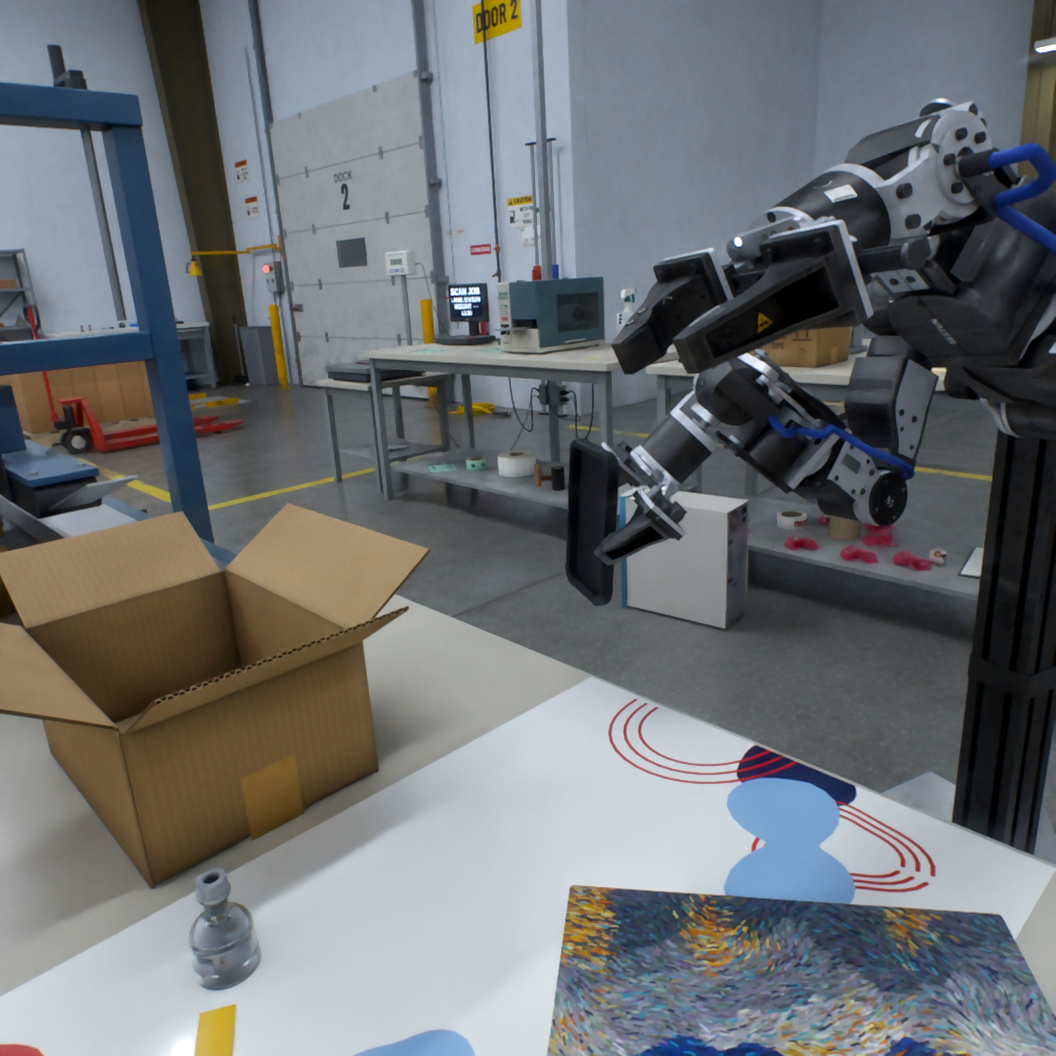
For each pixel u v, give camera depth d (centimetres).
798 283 37.0
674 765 74.5
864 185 40.8
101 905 61.5
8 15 919.2
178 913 60.2
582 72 649.8
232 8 972.5
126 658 86.0
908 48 817.8
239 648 94.2
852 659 256.7
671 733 79.7
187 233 1083.6
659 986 51.6
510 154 705.5
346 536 84.3
